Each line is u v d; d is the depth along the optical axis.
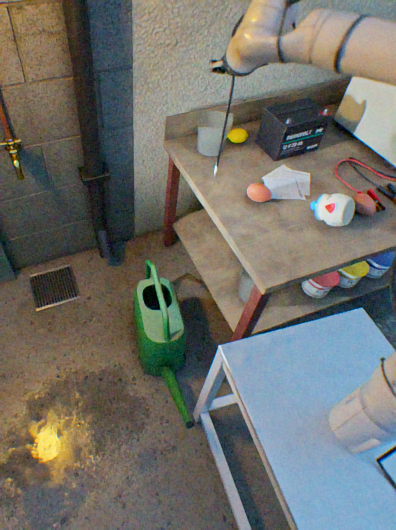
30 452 1.276
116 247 1.872
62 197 1.554
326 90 1.536
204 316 1.617
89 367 1.470
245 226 1.138
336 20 0.485
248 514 1.166
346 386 0.835
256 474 1.234
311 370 0.859
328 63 0.506
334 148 1.399
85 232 1.761
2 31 1.037
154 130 1.472
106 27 1.125
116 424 1.333
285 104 1.328
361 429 0.693
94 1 1.062
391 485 0.717
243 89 1.476
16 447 1.286
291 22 0.551
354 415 0.698
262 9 0.537
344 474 0.727
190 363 1.479
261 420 0.789
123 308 1.644
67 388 1.416
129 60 1.224
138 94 1.331
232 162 1.345
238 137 1.382
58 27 1.079
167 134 1.417
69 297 1.677
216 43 1.292
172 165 1.477
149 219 1.859
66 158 1.420
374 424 0.658
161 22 1.174
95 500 1.188
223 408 1.368
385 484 0.718
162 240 1.902
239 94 1.487
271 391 0.828
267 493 1.201
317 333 0.919
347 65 0.489
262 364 0.868
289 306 1.458
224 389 1.413
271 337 0.912
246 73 0.744
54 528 1.145
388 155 1.303
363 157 1.362
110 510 1.172
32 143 1.327
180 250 1.859
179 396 1.175
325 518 0.684
